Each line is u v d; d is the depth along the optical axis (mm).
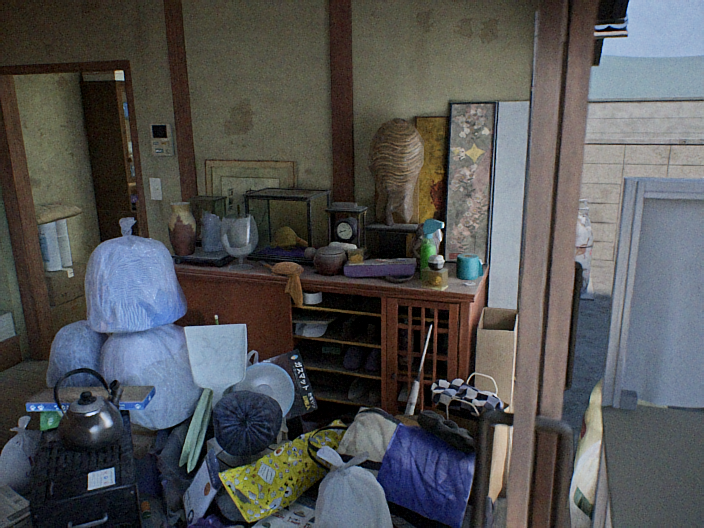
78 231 4622
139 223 3351
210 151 3064
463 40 2508
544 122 739
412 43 2582
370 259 2782
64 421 2023
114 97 4436
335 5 2638
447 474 1935
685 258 1371
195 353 2351
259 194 2703
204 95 2992
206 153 3075
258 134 2946
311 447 2051
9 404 3309
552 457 907
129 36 3052
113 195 4676
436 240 2512
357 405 2678
